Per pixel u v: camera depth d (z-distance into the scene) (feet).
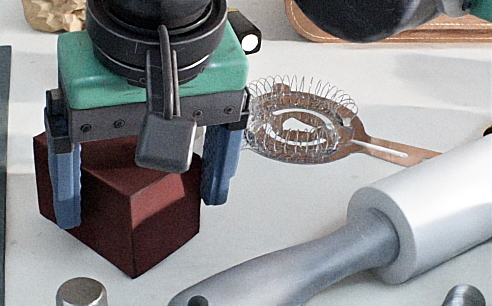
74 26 2.098
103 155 1.390
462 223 1.366
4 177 1.587
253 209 1.566
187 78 1.143
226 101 1.232
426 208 1.335
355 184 1.646
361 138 1.777
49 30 2.122
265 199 1.593
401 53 2.123
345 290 1.395
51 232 1.481
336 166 1.694
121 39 1.072
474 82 2.018
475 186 1.391
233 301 1.201
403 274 1.359
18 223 1.496
